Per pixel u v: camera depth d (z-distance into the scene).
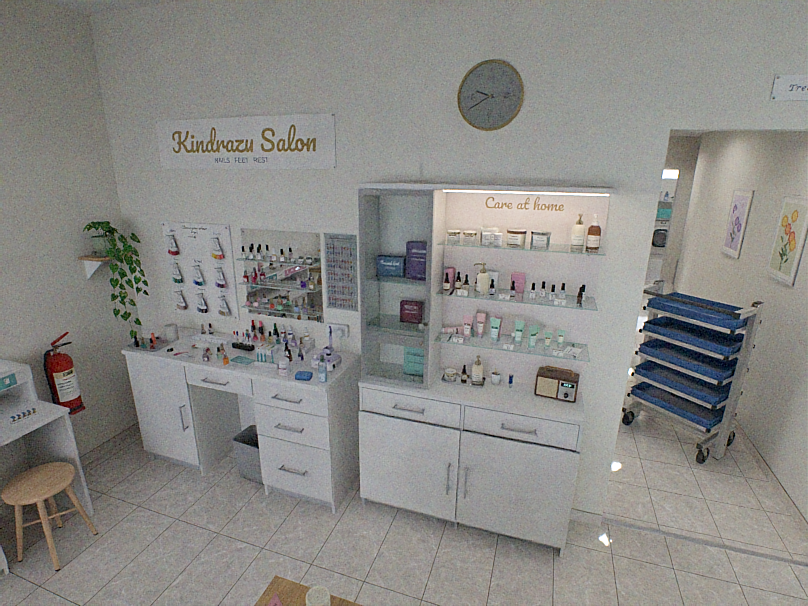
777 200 3.248
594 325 2.279
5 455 2.542
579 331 2.301
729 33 1.774
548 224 2.205
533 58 2.034
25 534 2.469
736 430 3.498
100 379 3.123
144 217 3.083
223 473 3.009
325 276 2.729
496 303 2.406
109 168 3.023
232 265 2.919
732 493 2.833
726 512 2.674
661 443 3.364
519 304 2.366
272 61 2.455
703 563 2.322
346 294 2.711
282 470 2.625
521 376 2.475
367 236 2.356
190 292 3.108
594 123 2.027
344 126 2.424
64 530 2.505
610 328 2.257
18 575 2.214
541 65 2.032
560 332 2.241
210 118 2.678
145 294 3.074
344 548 2.422
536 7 1.973
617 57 1.926
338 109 2.408
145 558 2.337
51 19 2.564
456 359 2.578
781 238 3.113
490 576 2.257
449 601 2.123
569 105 2.040
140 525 2.555
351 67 2.321
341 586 2.198
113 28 2.738
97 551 2.372
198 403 2.863
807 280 2.765
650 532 2.528
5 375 2.307
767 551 2.389
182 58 2.636
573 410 2.201
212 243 2.923
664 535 2.506
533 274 2.298
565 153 2.102
